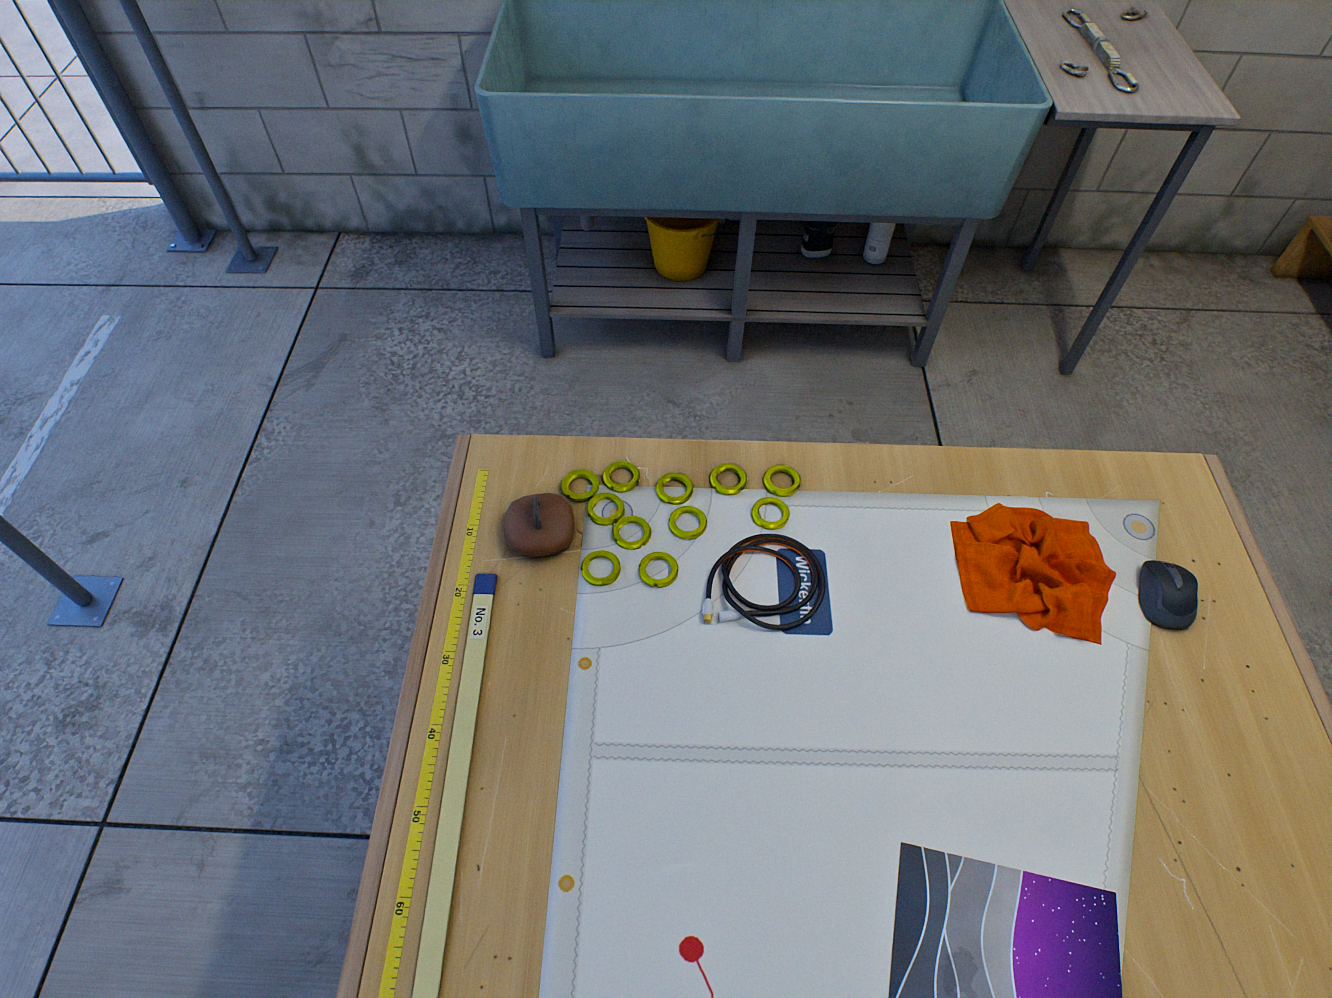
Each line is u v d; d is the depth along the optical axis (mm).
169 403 2377
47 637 1940
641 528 1161
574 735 988
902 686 1024
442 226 2812
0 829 1683
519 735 988
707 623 1075
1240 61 2255
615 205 2008
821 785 953
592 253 2490
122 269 2730
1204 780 954
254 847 1667
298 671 1893
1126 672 1034
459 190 2693
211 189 2710
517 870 899
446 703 1011
